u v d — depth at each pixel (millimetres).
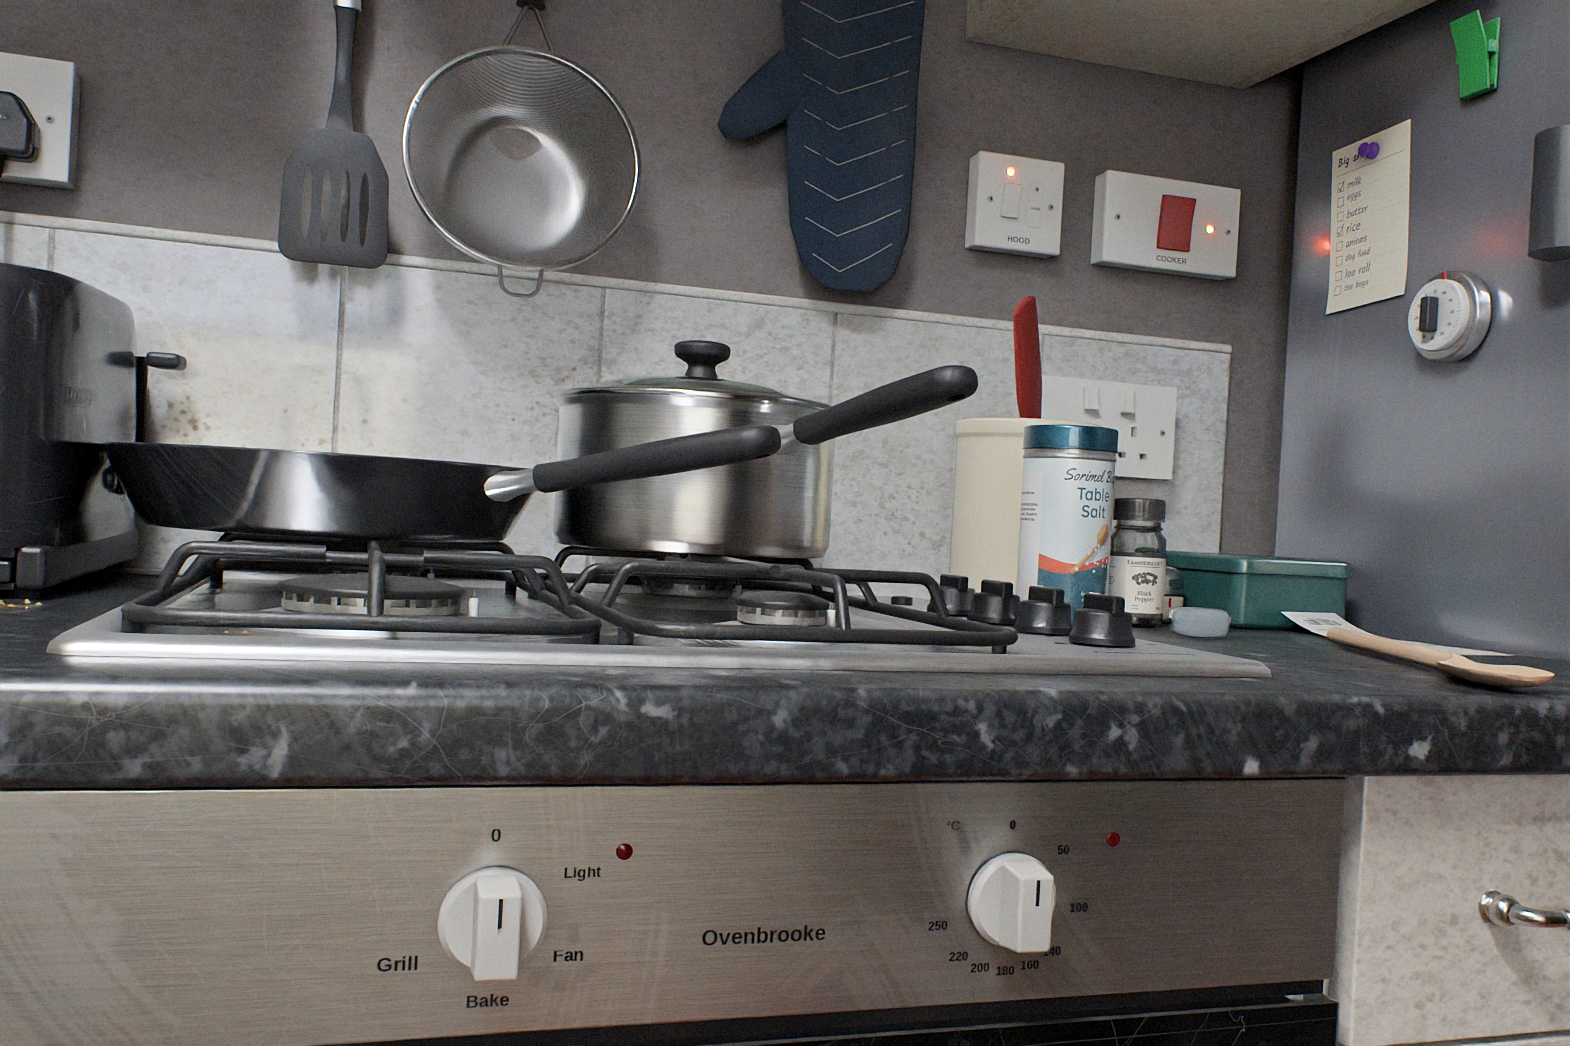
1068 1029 618
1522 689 717
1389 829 676
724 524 884
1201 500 1307
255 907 511
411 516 809
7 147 938
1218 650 868
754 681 571
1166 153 1296
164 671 500
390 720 504
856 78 1139
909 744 571
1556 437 980
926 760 573
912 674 631
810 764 557
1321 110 1243
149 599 622
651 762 536
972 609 894
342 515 788
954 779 580
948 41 1222
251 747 489
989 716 582
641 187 1137
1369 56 1187
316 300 1051
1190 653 744
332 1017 521
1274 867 656
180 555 661
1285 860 658
